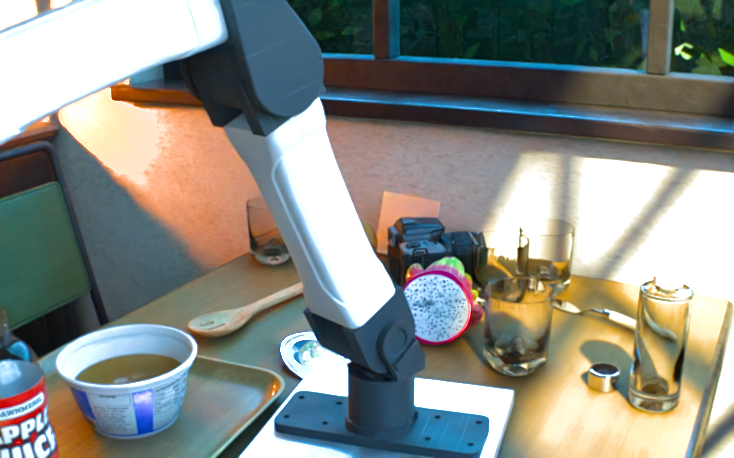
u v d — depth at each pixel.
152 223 1.681
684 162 1.150
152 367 0.872
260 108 0.553
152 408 0.774
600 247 1.247
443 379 0.914
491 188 1.305
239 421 0.822
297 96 0.565
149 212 1.677
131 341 0.870
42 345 1.765
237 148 0.616
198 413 0.837
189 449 0.771
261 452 0.742
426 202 1.266
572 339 1.004
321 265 0.651
